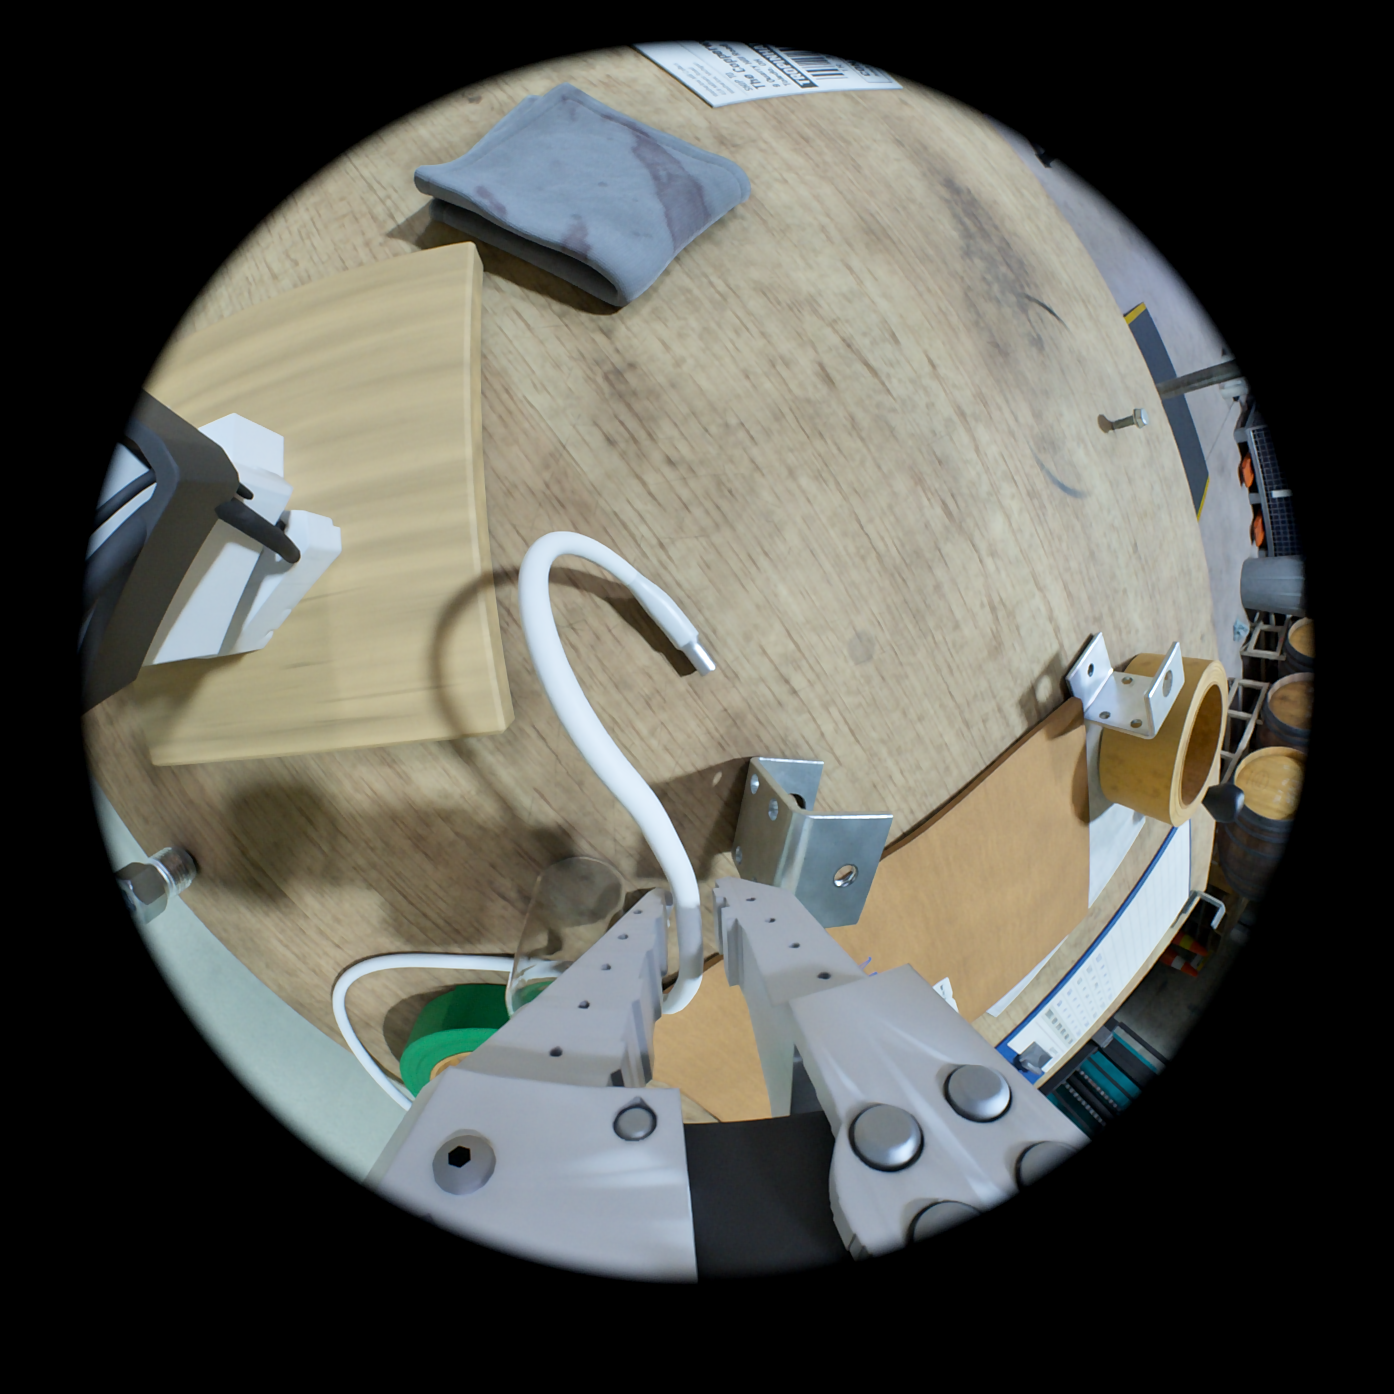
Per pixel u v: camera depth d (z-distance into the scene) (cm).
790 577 13.9
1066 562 16.5
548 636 6.5
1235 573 168.7
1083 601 17.1
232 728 9.7
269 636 9.6
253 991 12.8
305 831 11.9
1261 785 122.7
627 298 10.9
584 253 9.5
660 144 9.3
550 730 13.2
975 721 16.4
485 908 13.6
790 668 14.4
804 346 12.8
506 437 11.6
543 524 12.3
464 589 10.8
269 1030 12.0
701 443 12.8
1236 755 147.5
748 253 11.9
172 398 7.4
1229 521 160.6
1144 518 17.6
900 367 13.6
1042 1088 124.5
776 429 13.1
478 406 10.9
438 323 9.3
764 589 13.8
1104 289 15.2
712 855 14.9
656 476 12.7
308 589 9.8
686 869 7.6
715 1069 16.5
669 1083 15.9
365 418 9.4
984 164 12.7
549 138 8.5
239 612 8.2
